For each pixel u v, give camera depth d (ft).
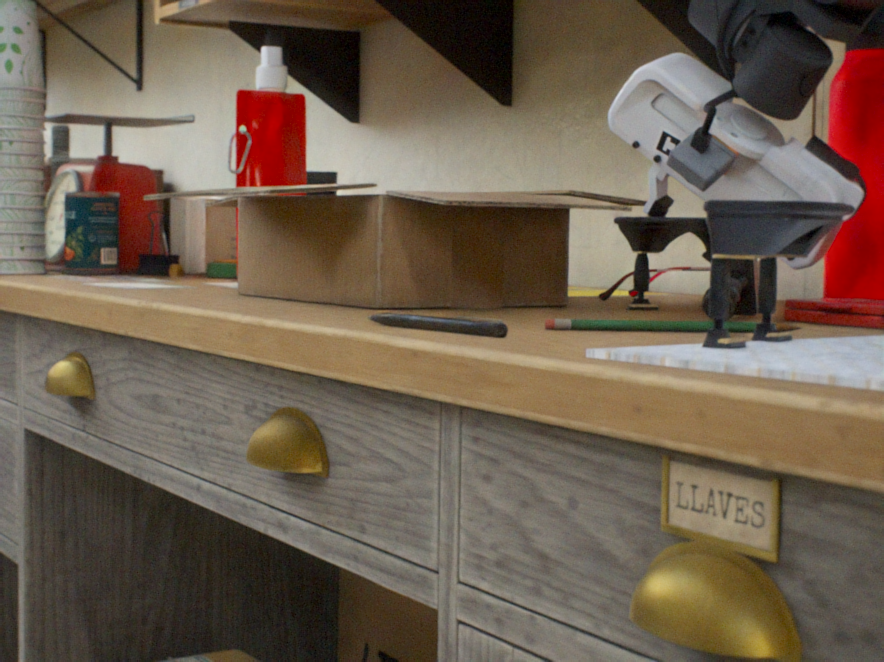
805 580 2.050
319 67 7.280
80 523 5.544
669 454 2.294
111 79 10.612
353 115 7.388
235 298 4.389
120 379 4.484
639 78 3.848
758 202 2.495
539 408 2.502
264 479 3.595
